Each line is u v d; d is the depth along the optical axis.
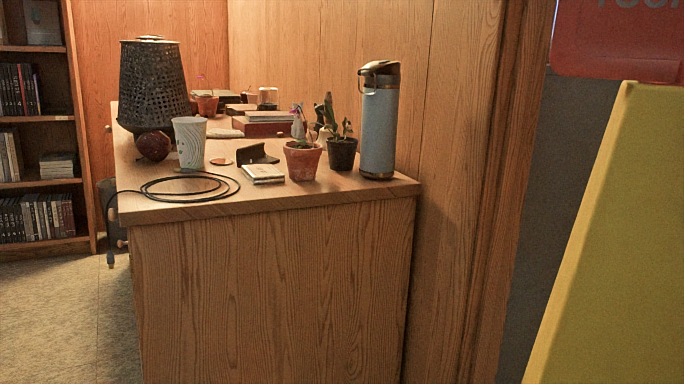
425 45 1.037
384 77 1.000
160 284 0.901
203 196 0.919
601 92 1.125
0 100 2.109
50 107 2.424
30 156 2.449
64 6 2.085
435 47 1.006
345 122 1.128
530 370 0.680
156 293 0.903
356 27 1.314
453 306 1.007
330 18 1.459
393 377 1.229
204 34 2.645
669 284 0.500
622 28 0.513
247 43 2.342
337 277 1.066
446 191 1.016
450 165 0.996
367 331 1.148
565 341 0.551
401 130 1.154
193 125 1.068
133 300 2.031
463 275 0.968
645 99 0.482
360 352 1.158
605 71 0.527
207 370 0.996
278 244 0.981
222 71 2.741
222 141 1.411
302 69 1.708
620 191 0.504
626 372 0.531
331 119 1.124
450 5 0.951
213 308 0.961
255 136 1.504
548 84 1.049
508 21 0.818
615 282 0.520
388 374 1.219
